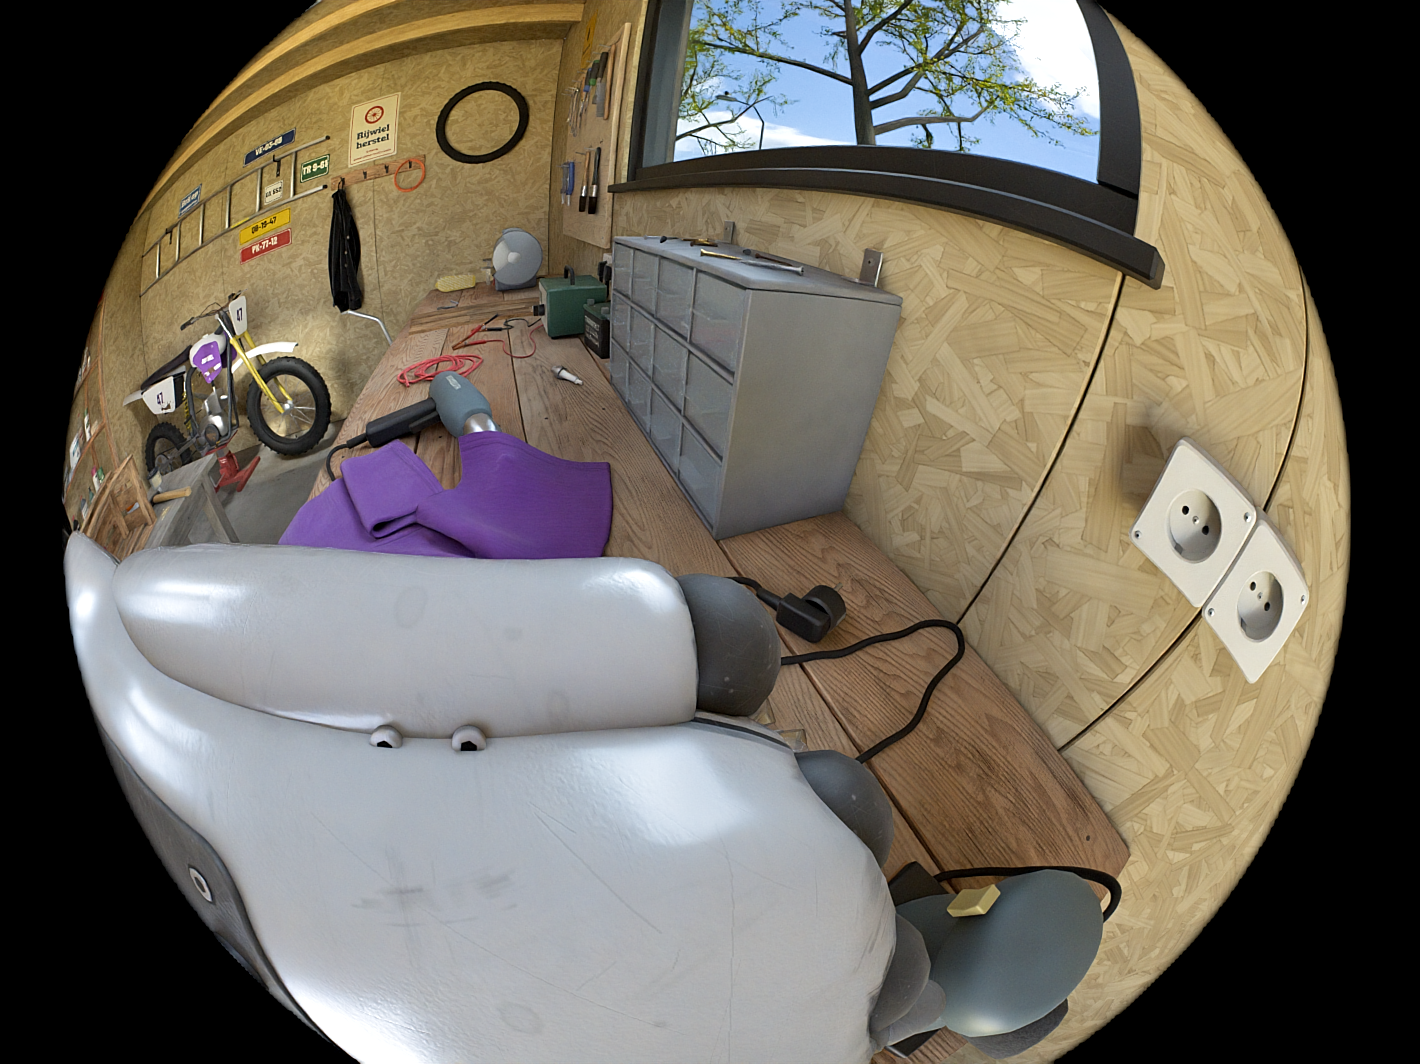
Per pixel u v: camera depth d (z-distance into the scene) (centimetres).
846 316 33.1
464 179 185.5
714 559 41.0
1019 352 26.4
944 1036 9.4
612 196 103.2
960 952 8.6
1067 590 26.1
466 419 48.3
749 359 32.1
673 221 73.9
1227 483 11.3
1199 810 11.4
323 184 138.3
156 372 94.6
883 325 35.2
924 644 34.9
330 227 152.4
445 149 164.0
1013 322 26.1
